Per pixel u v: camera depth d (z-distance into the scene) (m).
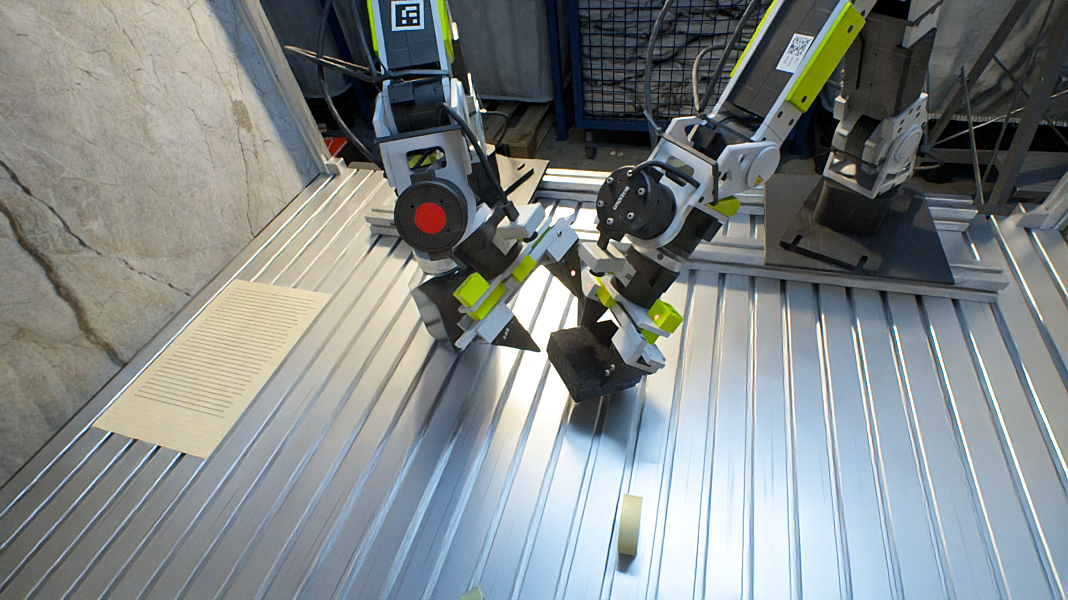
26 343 0.650
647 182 0.442
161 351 0.783
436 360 0.707
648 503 0.539
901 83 0.527
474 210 0.473
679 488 0.546
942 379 0.608
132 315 0.771
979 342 0.629
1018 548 0.472
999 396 0.577
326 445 0.633
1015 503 0.499
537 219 0.476
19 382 0.649
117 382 0.747
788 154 2.345
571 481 0.565
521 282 0.553
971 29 1.742
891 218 0.720
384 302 0.801
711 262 0.757
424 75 0.464
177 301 0.837
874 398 0.593
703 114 0.484
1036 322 0.650
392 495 0.590
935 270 0.658
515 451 0.599
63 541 0.584
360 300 0.810
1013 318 0.648
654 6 1.957
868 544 0.489
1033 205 0.748
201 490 0.609
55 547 0.580
